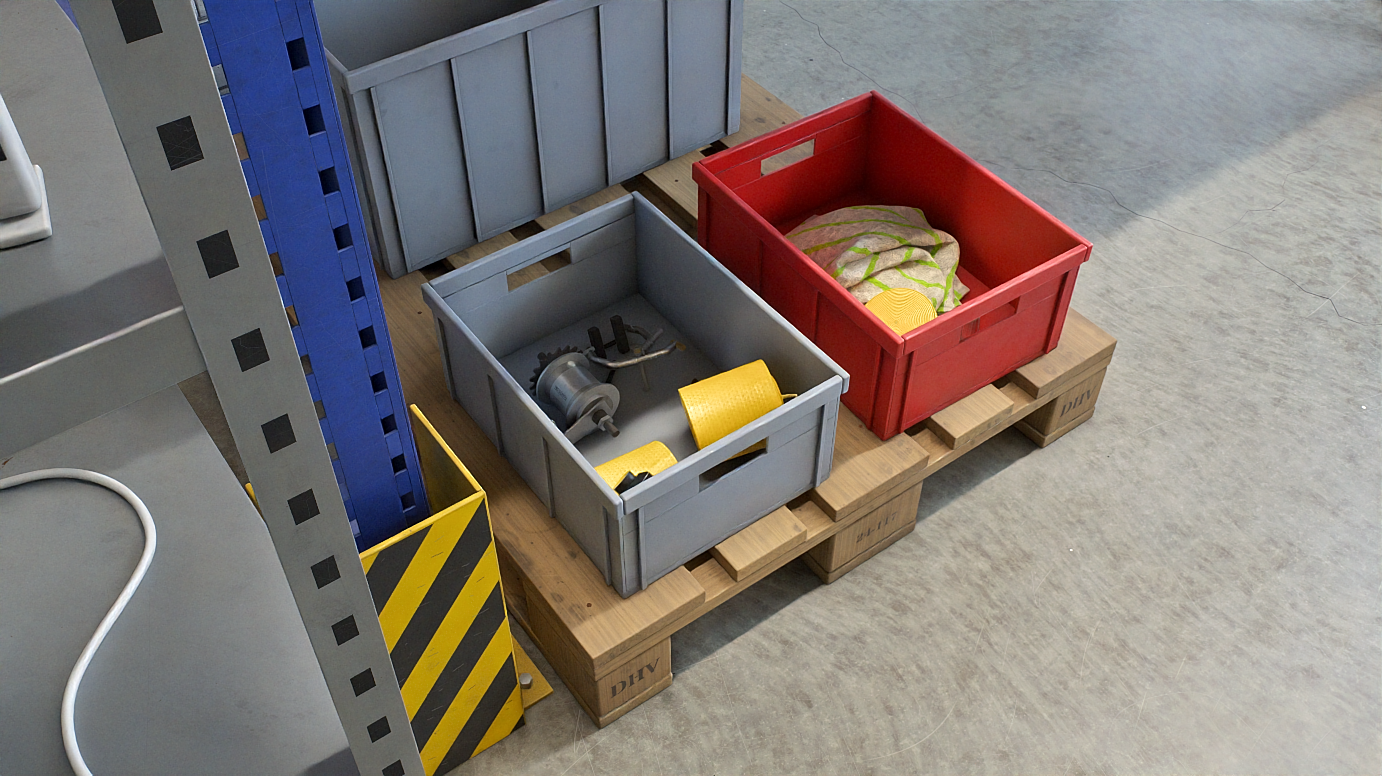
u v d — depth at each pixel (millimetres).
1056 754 1397
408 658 1215
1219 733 1413
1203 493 1651
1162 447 1707
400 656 1206
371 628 675
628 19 1708
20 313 490
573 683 1424
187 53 431
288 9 804
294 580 617
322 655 663
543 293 1584
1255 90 2301
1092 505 1638
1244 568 1569
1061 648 1490
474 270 1492
